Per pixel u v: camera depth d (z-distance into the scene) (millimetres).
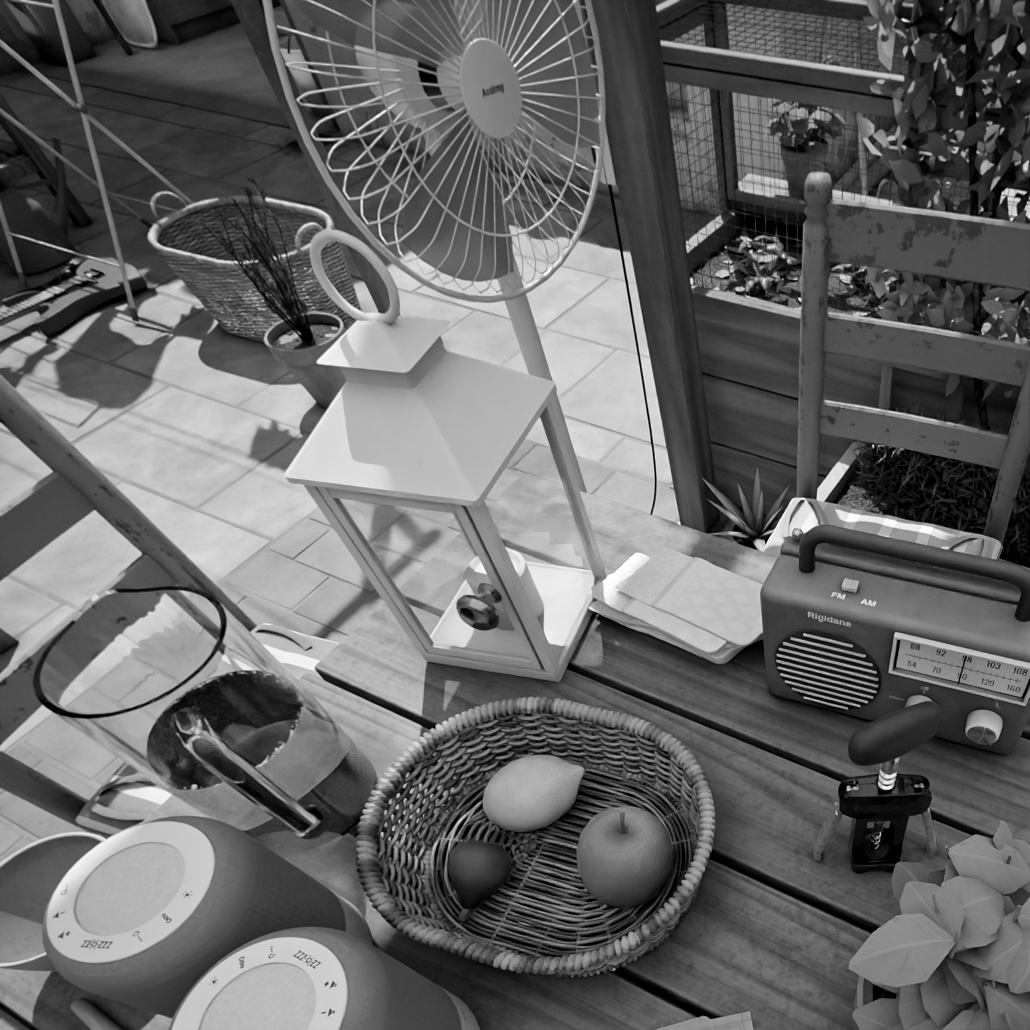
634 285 2583
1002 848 365
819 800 604
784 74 1151
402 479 498
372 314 478
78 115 3549
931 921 311
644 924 477
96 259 2425
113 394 2265
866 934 543
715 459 1841
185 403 2235
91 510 865
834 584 546
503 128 812
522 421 536
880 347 1001
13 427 784
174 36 4084
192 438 2138
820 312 983
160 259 2737
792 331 1478
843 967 530
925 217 873
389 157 3223
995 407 1411
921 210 871
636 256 1341
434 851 574
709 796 528
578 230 971
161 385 2289
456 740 576
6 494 2012
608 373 2288
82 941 374
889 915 550
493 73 776
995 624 522
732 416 1714
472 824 591
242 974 365
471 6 2680
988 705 567
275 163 3206
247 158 3237
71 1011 521
